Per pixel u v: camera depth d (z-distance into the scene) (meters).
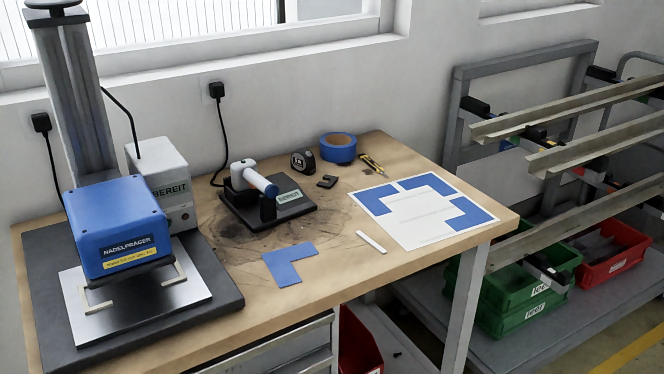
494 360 1.752
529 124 1.577
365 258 1.150
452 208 1.325
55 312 0.951
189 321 0.944
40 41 0.917
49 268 1.056
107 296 0.974
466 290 1.430
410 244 1.193
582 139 1.490
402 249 1.179
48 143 1.203
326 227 1.250
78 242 0.849
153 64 1.353
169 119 1.351
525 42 1.950
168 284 0.998
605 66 2.302
